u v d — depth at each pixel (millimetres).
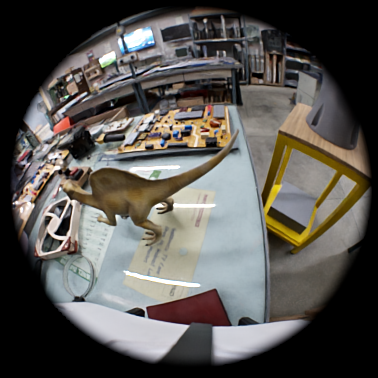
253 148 1517
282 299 651
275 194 963
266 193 675
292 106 2120
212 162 163
